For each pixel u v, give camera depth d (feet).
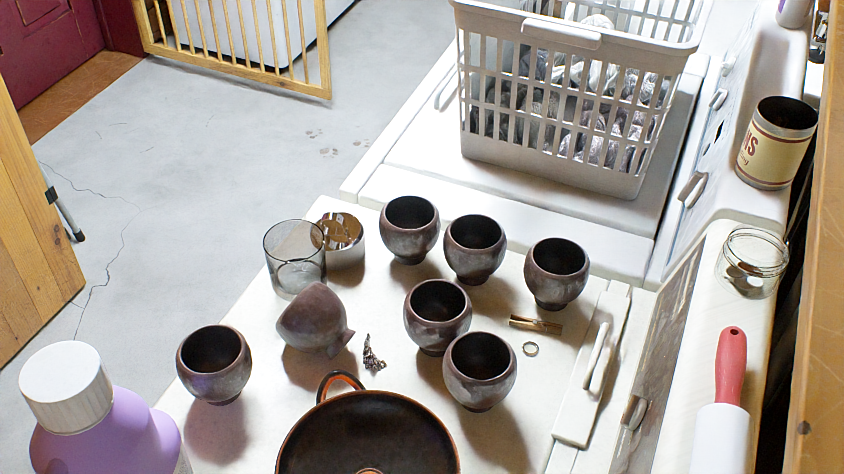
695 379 2.715
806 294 1.383
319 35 9.210
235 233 8.305
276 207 8.608
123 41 10.682
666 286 3.570
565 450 3.121
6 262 6.669
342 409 3.007
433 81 5.009
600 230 4.039
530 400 3.287
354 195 4.236
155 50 10.450
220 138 9.484
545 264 3.697
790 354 3.691
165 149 9.314
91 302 7.587
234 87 10.275
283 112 9.890
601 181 4.139
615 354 3.467
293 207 8.613
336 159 9.227
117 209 8.546
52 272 7.222
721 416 2.415
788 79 4.091
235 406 3.244
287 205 8.635
